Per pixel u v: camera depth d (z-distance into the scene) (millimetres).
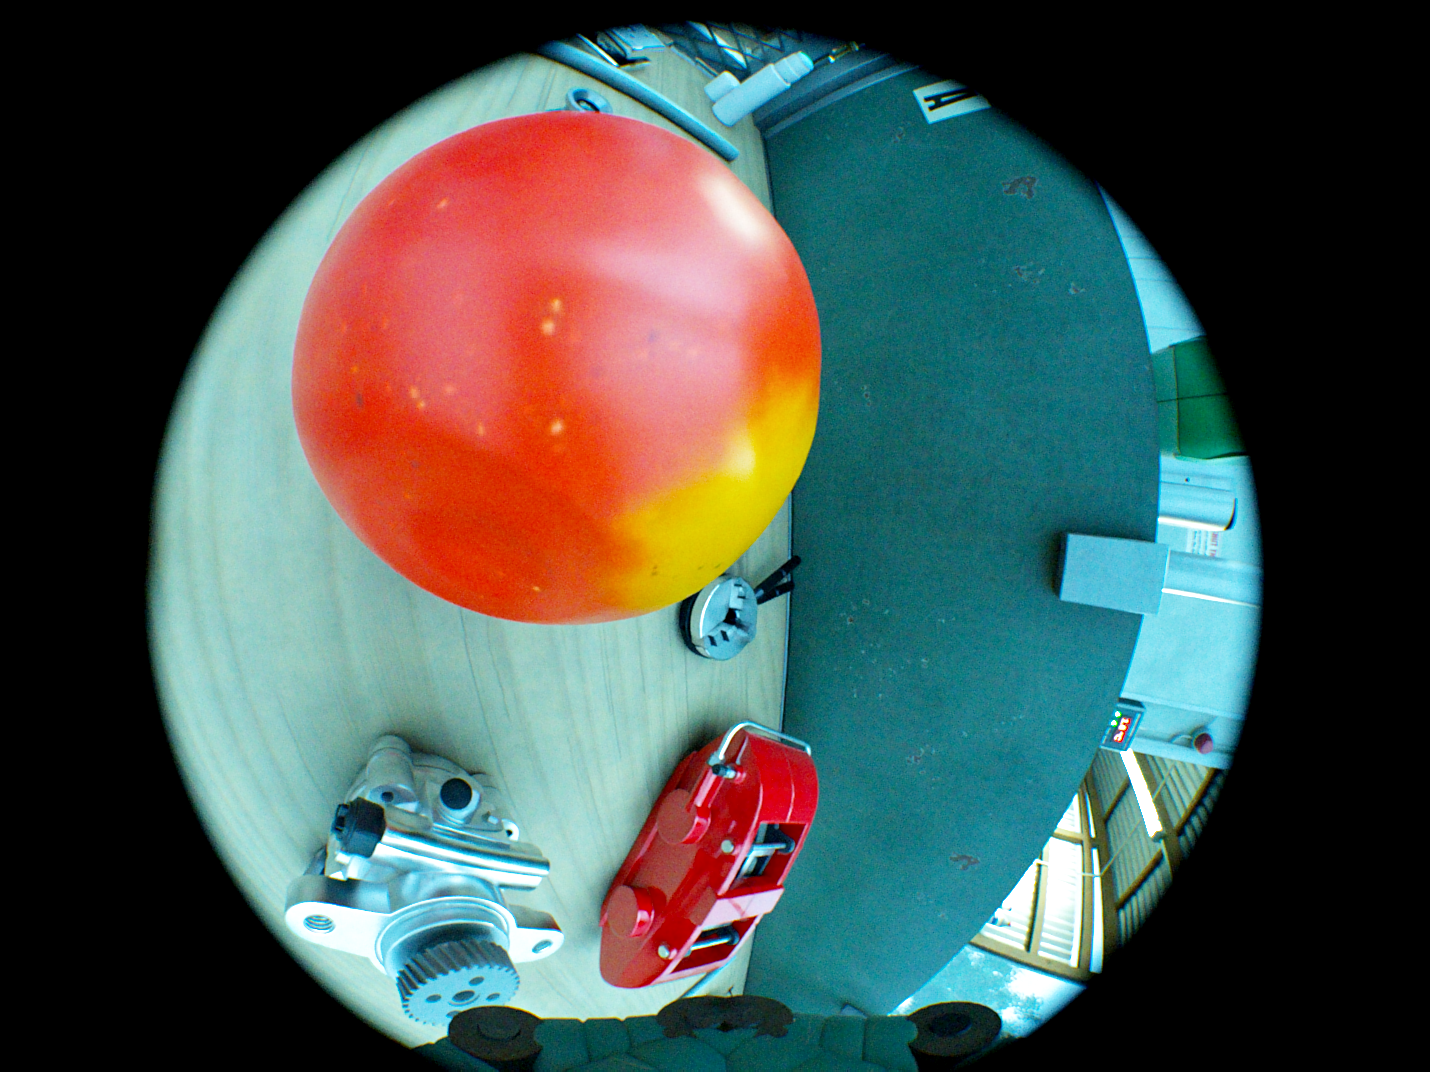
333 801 99
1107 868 1088
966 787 228
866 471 268
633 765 236
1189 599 503
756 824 203
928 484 232
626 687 224
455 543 58
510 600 73
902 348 220
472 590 69
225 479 61
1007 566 198
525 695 175
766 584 278
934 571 240
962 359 190
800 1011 431
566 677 193
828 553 308
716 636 231
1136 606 118
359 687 113
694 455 52
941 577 236
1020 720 196
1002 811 203
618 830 232
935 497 230
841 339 255
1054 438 157
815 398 70
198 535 55
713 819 216
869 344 239
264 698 79
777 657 352
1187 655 507
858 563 288
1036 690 187
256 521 75
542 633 180
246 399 61
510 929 85
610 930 204
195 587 55
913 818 267
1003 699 206
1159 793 925
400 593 126
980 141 102
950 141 118
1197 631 479
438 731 141
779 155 227
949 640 237
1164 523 220
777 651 350
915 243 182
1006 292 150
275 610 84
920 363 214
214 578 62
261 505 76
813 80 147
